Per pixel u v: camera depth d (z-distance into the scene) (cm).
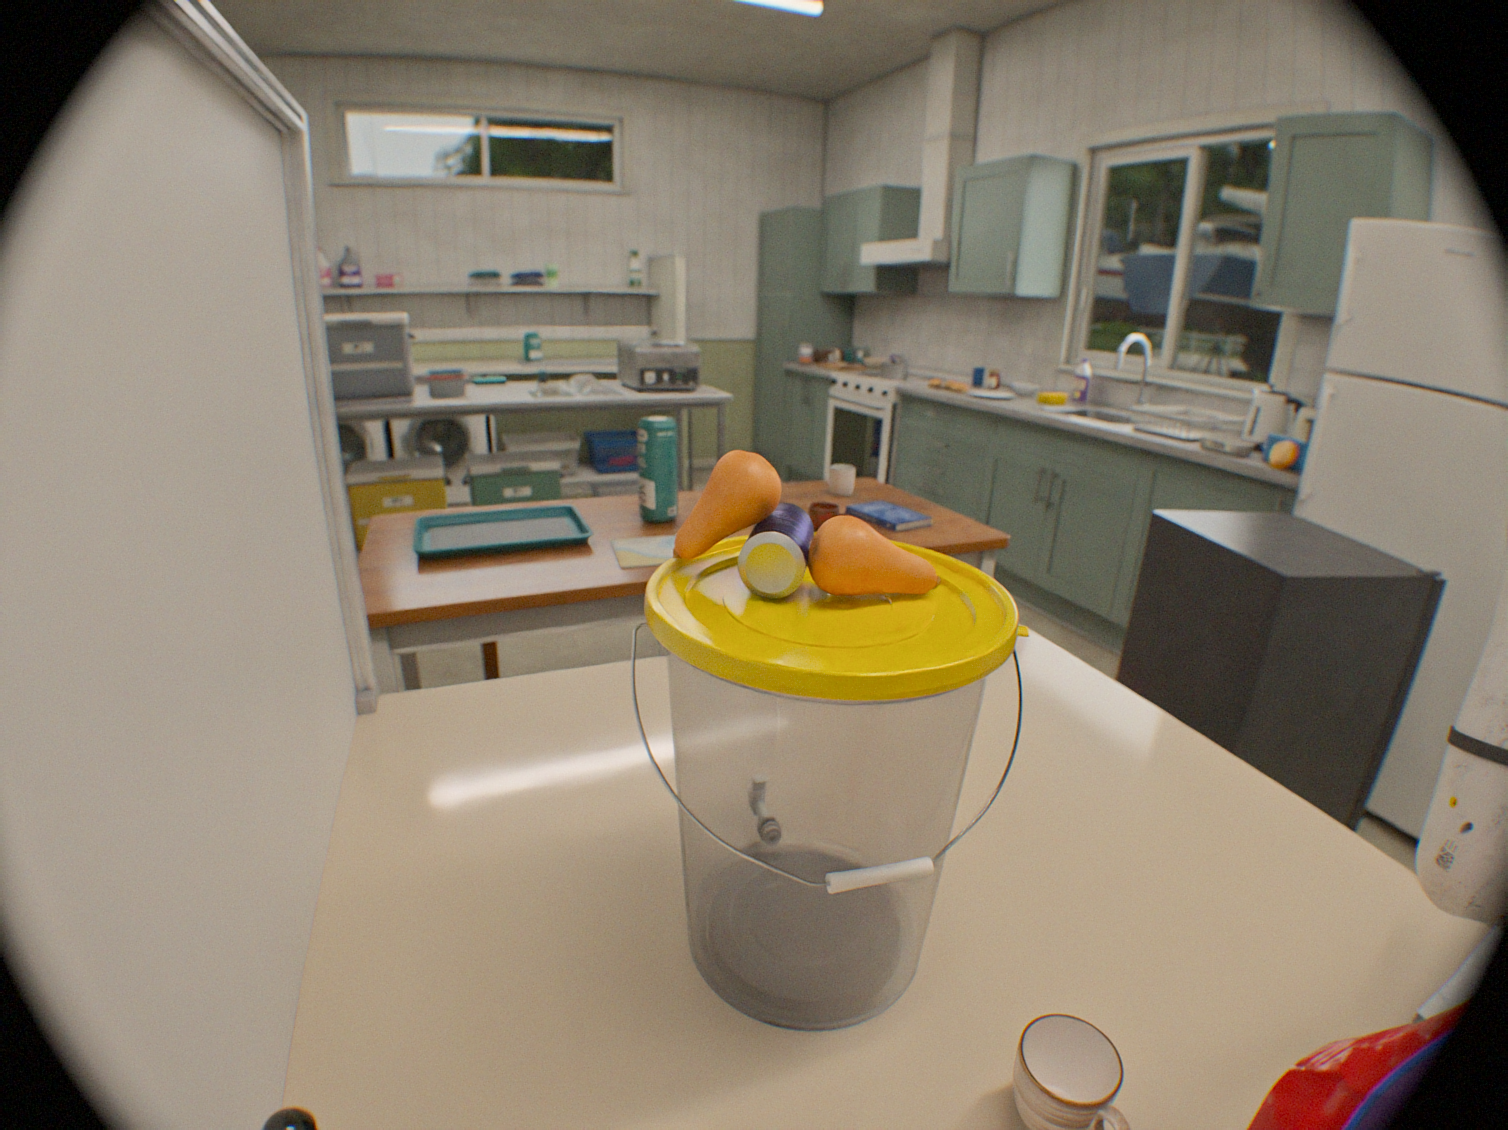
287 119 79.3
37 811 29.6
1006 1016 66.3
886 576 61.7
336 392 315.3
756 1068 61.3
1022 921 77.6
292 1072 57.2
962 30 386.7
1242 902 79.0
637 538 188.5
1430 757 178.4
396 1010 64.5
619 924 76.3
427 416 307.4
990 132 401.0
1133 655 198.6
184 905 44.5
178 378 52.7
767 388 593.7
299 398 92.6
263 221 77.9
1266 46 247.2
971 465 371.1
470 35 409.4
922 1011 67.0
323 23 367.3
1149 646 191.3
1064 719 117.6
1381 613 149.4
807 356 530.4
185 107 52.6
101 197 39.0
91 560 38.0
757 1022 65.7
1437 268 161.5
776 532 60.8
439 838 87.3
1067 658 138.7
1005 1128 55.9
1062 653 140.7
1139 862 86.0
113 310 41.7
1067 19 336.0
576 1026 64.5
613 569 167.8
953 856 87.3
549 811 93.1
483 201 490.5
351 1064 58.8
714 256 567.1
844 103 536.4
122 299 43.0
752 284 586.6
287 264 88.8
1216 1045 61.9
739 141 544.0
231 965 50.4
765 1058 62.2
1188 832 91.0
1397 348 176.4
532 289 499.1
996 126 395.8
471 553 172.6
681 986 69.2
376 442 460.9
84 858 33.3
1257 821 92.7
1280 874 83.0
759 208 567.8
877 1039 64.2
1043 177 343.5
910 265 446.5
